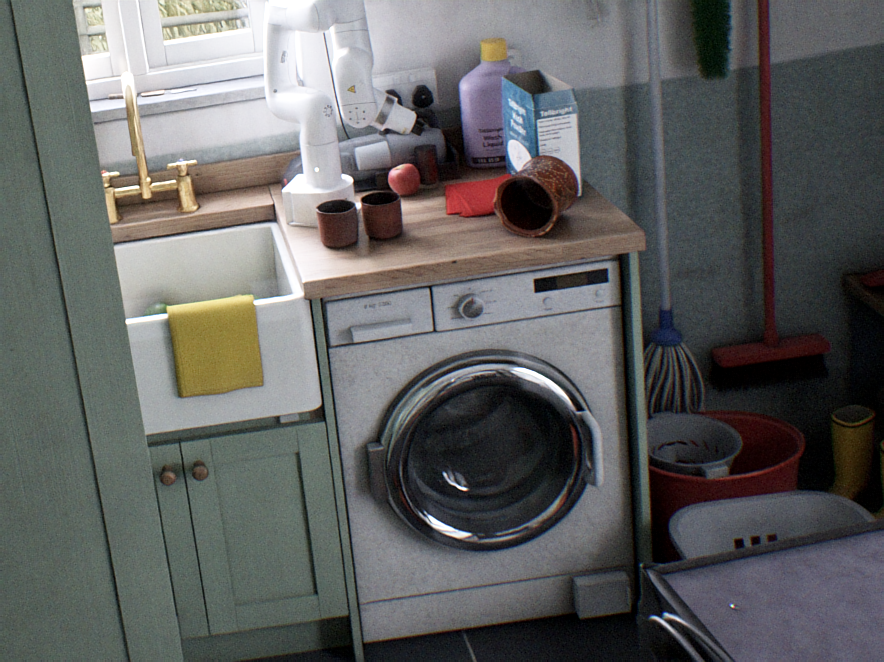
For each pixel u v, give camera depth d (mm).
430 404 2608
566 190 2548
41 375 1702
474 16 2994
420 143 2917
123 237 2958
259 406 2588
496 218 2658
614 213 2591
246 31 3111
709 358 3249
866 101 3074
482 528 2708
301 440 2633
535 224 2571
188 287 2974
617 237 2486
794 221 3153
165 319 2533
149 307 2926
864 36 3030
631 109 3065
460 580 2777
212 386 2553
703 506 2686
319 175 2751
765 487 2804
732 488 2793
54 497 1750
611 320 2619
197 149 3065
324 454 2643
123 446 1744
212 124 3049
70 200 1644
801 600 1241
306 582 2734
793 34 3025
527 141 2696
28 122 1613
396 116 2782
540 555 2765
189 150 3065
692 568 1307
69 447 1734
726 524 2687
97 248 1667
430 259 2508
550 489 2695
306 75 3022
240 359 2548
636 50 3026
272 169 3063
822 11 3011
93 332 1695
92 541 1776
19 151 1620
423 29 2999
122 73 3122
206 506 2669
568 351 2635
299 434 2629
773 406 3291
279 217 2856
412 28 2998
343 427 2670
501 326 2616
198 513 2673
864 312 3179
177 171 3059
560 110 2639
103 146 3057
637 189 3121
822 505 2662
